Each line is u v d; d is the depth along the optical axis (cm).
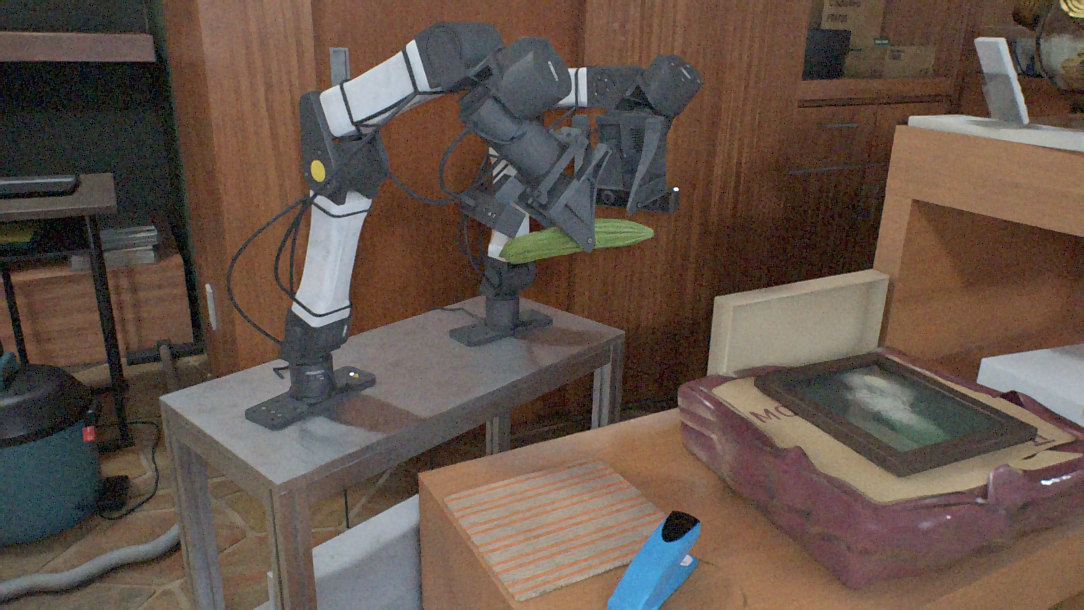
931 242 126.0
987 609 84.4
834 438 90.9
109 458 211.2
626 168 106.3
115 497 189.2
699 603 77.0
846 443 88.5
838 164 265.4
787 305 119.9
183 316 278.2
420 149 192.2
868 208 279.5
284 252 180.4
